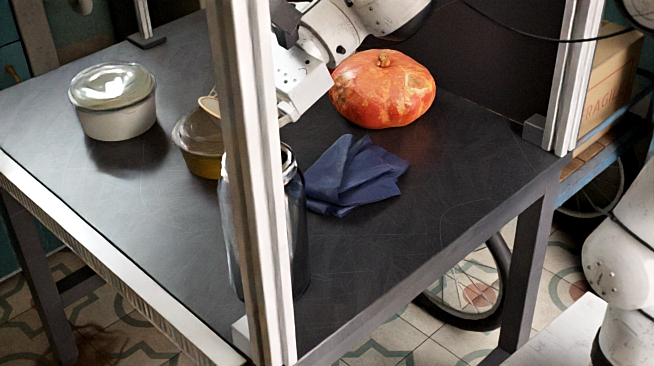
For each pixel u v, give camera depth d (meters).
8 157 1.339
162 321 1.056
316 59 1.020
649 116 1.834
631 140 1.791
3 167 1.317
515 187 1.230
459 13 1.358
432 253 1.117
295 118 1.003
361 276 1.084
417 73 1.336
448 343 1.910
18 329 1.985
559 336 1.224
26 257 1.656
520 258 1.446
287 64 1.034
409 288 1.099
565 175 1.671
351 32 1.051
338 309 1.037
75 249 1.204
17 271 2.147
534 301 1.525
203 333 1.014
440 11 1.388
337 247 1.132
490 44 1.340
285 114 1.008
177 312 1.045
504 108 1.382
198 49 1.622
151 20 2.347
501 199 1.208
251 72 0.698
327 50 1.051
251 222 0.801
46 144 1.362
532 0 1.238
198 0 2.105
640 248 0.823
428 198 1.215
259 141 0.758
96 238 1.167
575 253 2.147
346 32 1.047
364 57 1.370
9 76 1.816
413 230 1.157
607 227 0.856
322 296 1.056
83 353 1.916
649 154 1.635
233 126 0.747
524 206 1.290
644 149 2.006
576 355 1.193
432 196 1.218
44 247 2.097
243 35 0.672
